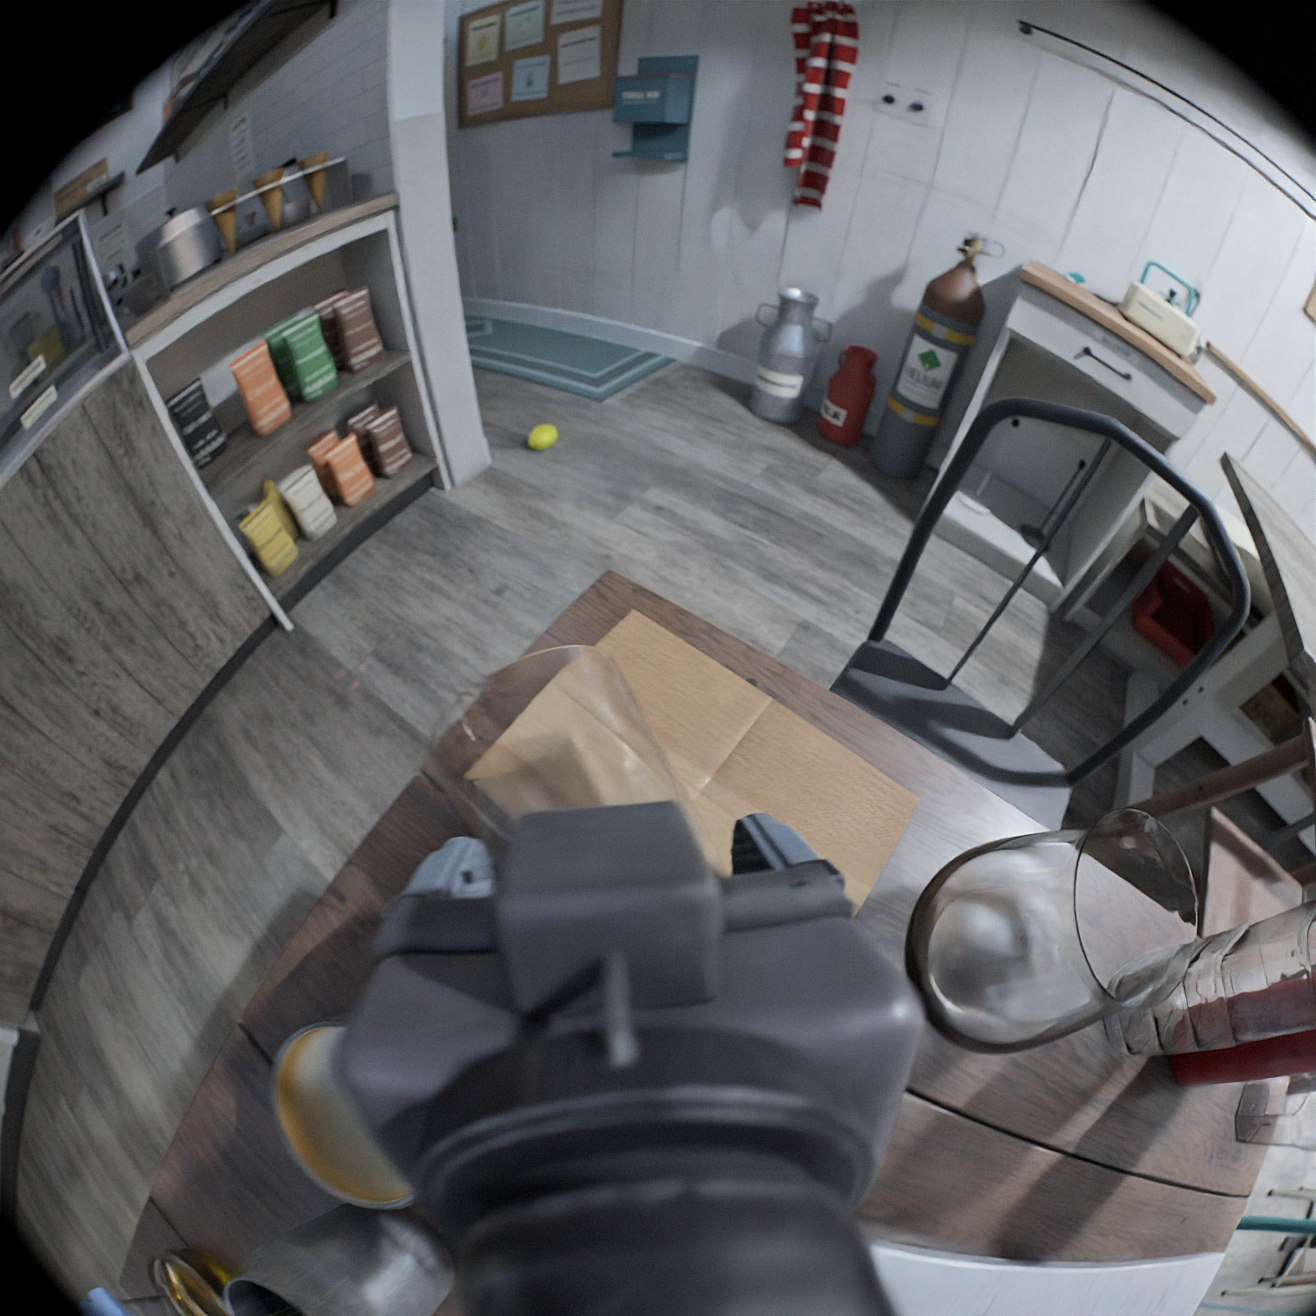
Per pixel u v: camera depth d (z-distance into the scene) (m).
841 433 1.615
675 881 0.072
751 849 0.155
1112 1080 0.192
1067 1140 0.178
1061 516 0.446
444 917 0.099
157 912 0.770
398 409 1.206
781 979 0.080
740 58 0.714
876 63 0.594
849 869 0.238
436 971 0.081
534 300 1.925
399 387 1.125
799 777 0.257
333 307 0.783
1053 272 0.866
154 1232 0.082
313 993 0.188
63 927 0.634
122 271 0.602
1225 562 0.341
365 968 0.199
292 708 1.049
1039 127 0.551
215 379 0.725
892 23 0.432
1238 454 0.880
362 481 1.173
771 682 0.285
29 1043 0.401
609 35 0.686
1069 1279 0.121
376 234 0.707
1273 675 0.701
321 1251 0.086
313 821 0.939
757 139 0.986
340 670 1.107
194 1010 0.696
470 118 1.097
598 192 1.352
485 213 1.570
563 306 1.897
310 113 0.392
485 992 0.077
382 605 1.201
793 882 0.112
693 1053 0.057
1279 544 0.556
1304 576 0.532
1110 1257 0.133
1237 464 0.715
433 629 1.178
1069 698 1.259
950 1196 0.168
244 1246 0.107
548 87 0.933
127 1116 0.495
